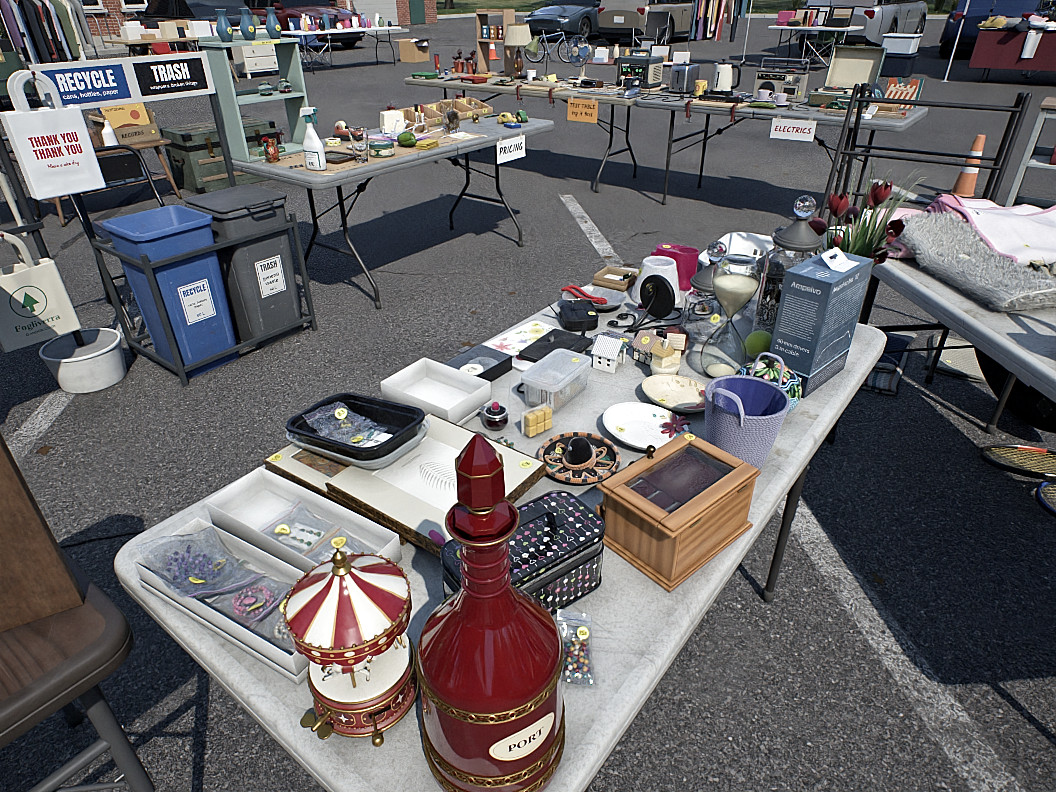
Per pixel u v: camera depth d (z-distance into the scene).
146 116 5.209
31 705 0.808
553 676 0.629
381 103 9.868
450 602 0.634
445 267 4.079
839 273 1.268
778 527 2.101
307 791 1.427
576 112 5.242
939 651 1.707
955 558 1.981
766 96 4.674
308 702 0.793
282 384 2.894
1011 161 6.281
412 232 4.668
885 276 1.988
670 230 4.643
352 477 1.077
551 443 1.207
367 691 0.727
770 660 1.690
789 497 1.659
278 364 3.049
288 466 1.143
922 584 1.897
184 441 2.537
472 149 3.658
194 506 1.095
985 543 2.032
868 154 2.800
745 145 7.039
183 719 1.571
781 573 1.938
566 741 0.748
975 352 2.786
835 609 1.825
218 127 3.102
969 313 1.696
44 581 0.881
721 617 1.806
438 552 0.952
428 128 3.904
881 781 1.432
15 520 0.827
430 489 1.051
